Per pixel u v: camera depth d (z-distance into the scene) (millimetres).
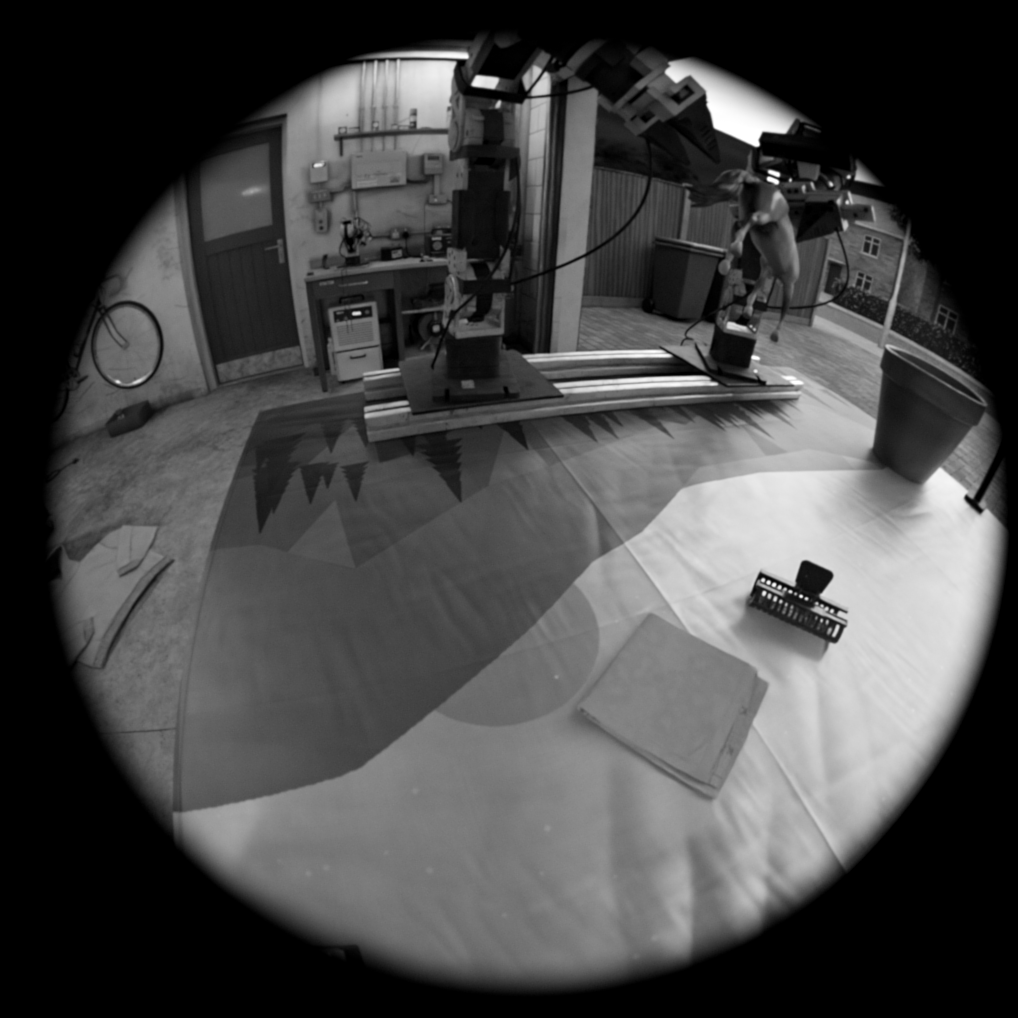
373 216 2439
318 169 2039
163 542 1438
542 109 2111
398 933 160
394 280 2357
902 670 301
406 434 595
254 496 476
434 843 212
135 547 1369
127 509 1587
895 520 499
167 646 1064
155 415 2453
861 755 242
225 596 351
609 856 209
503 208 478
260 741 249
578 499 498
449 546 427
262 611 343
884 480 592
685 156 329
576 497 501
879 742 248
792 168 406
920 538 467
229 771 224
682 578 404
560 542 439
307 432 605
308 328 2762
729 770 250
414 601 369
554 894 189
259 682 287
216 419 2343
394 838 212
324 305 2708
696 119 224
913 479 593
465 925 170
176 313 2209
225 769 224
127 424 2218
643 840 216
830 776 234
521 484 516
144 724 833
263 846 188
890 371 556
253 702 273
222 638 314
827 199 307
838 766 239
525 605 373
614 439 617
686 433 650
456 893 187
